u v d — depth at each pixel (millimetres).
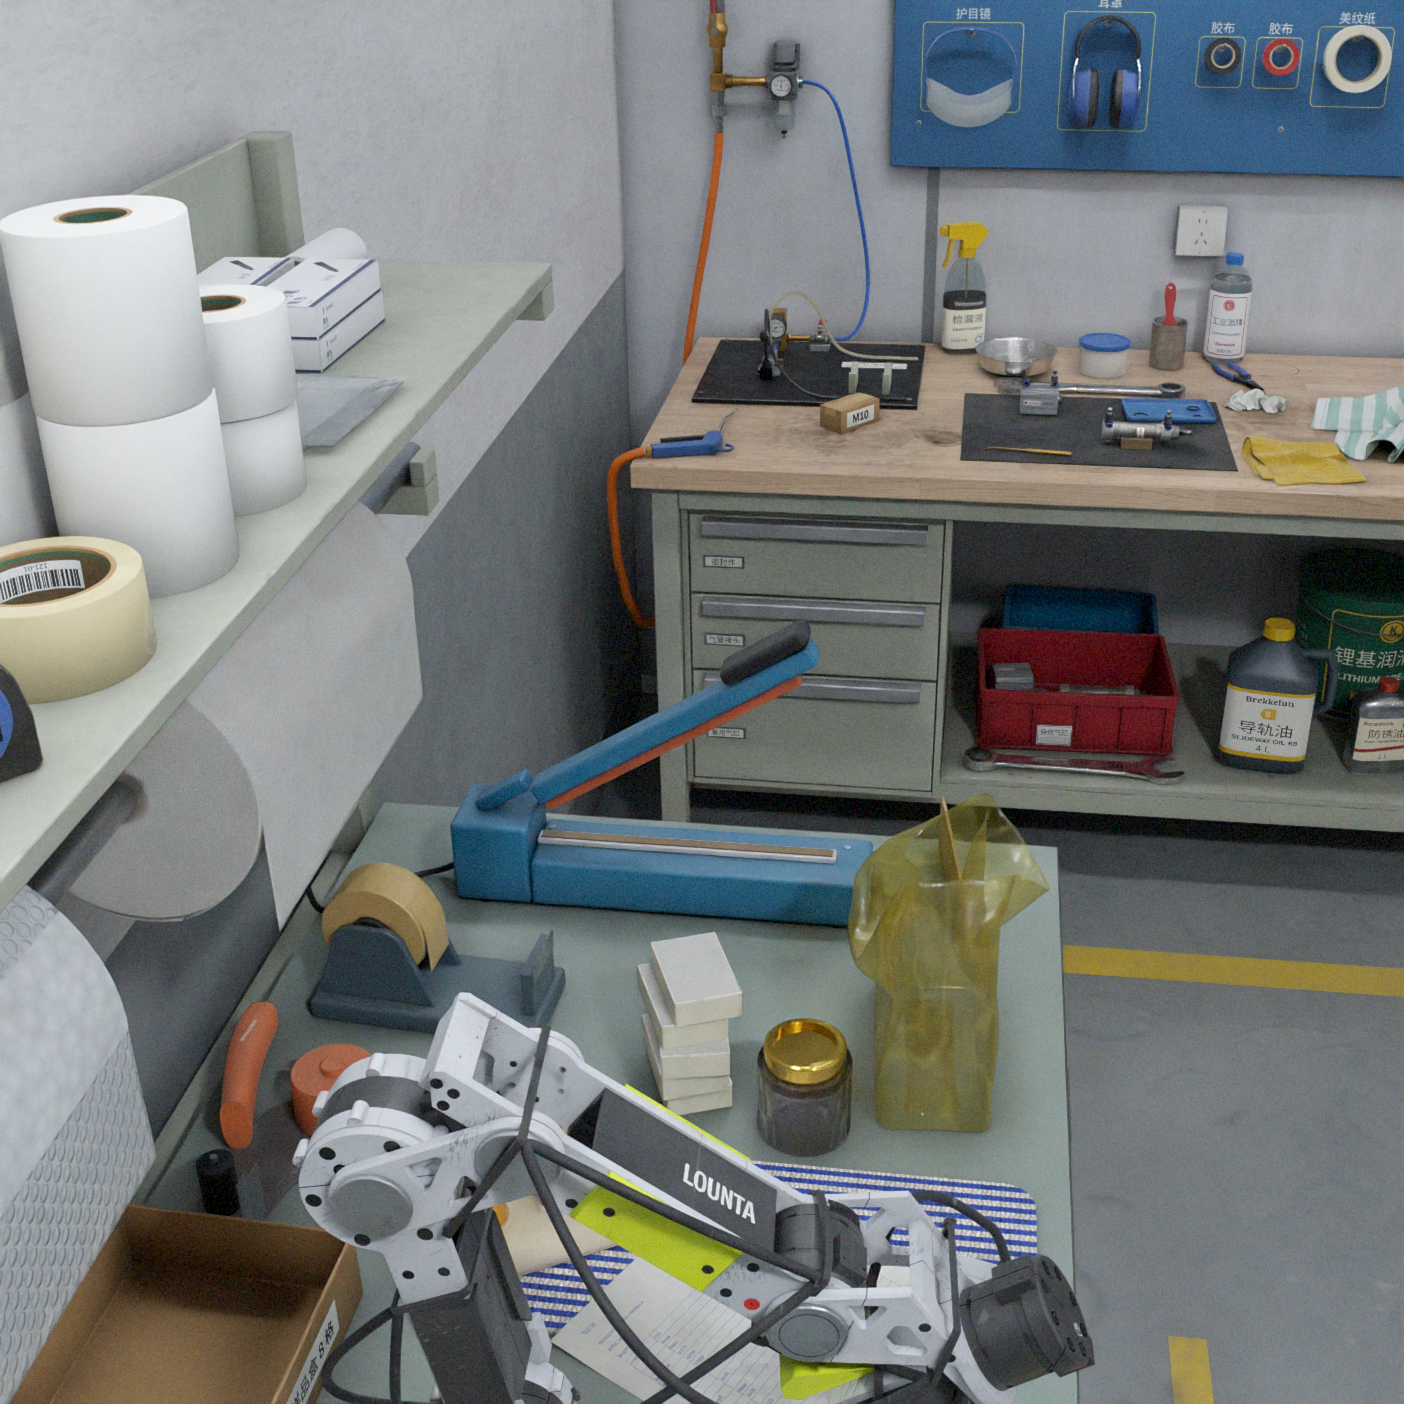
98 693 888
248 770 1161
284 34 1734
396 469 1702
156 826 1193
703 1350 1283
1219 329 3249
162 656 924
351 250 1561
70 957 935
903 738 3067
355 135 1949
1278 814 3088
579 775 1740
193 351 959
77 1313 1281
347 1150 893
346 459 1183
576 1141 885
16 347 982
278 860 1213
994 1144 1475
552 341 2918
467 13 2337
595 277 3216
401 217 2122
